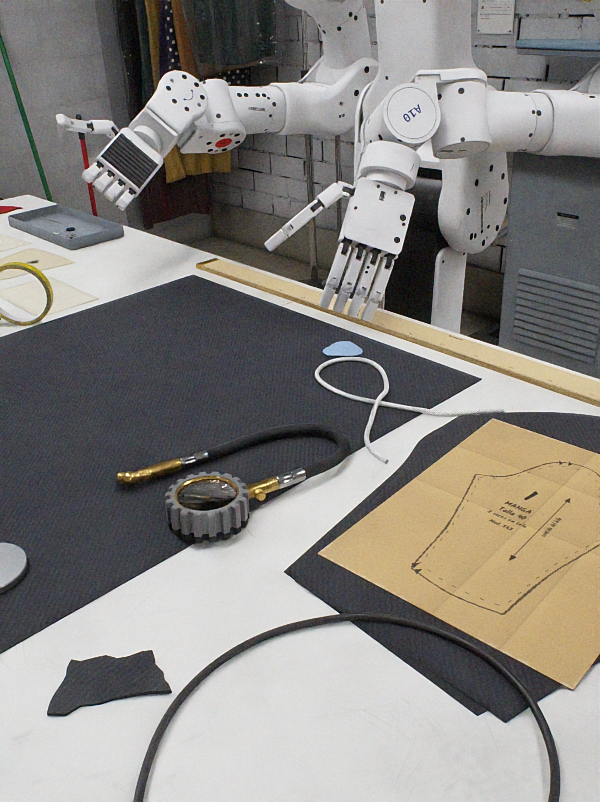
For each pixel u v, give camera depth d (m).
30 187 3.787
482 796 0.458
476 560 0.633
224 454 0.789
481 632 0.565
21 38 3.543
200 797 0.466
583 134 1.073
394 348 0.997
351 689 0.530
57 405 0.908
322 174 3.806
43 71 3.656
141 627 0.591
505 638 0.559
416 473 0.748
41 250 1.446
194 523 0.657
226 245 4.434
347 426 0.832
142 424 0.859
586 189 2.326
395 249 1.011
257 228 4.299
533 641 0.555
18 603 0.618
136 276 1.294
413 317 1.397
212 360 0.994
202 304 1.165
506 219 2.728
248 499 0.687
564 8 2.679
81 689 0.537
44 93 3.691
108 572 0.645
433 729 0.499
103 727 0.513
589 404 0.852
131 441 0.828
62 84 3.735
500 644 0.554
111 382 0.953
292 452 0.793
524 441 0.786
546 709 0.509
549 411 0.843
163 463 0.759
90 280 1.288
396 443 0.801
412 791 0.463
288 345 1.022
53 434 0.849
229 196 4.402
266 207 4.202
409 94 0.995
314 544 0.665
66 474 0.779
